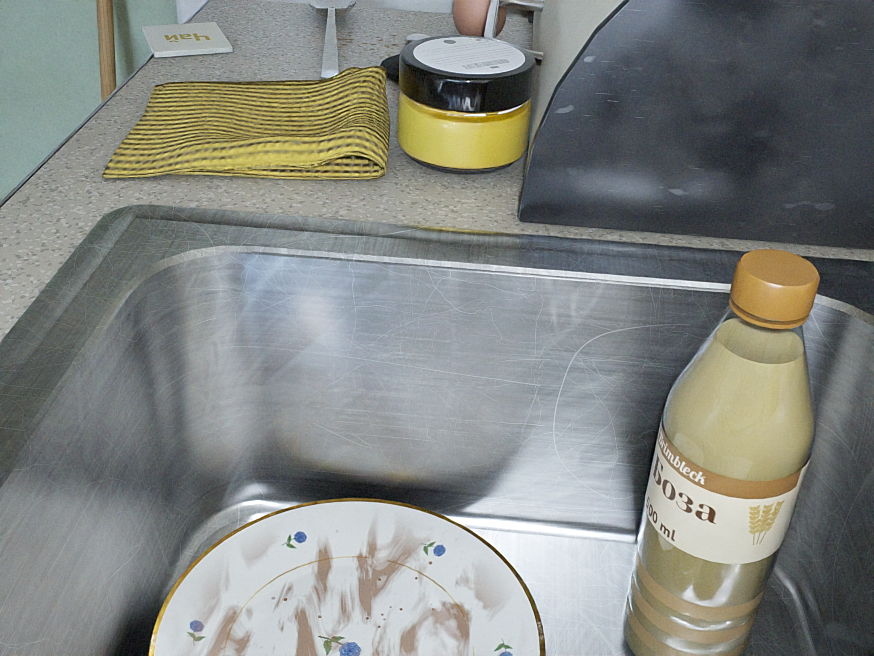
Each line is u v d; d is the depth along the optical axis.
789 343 0.418
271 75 0.728
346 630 0.506
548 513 0.576
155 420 0.511
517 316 0.517
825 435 0.515
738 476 0.419
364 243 0.520
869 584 0.463
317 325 0.529
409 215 0.553
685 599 0.463
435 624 0.511
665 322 0.511
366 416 0.555
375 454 0.567
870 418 0.484
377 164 0.600
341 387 0.547
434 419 0.552
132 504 0.484
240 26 0.820
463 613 0.516
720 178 0.525
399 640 0.502
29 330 0.438
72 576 0.422
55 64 1.591
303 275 0.516
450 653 0.497
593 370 0.528
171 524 0.538
